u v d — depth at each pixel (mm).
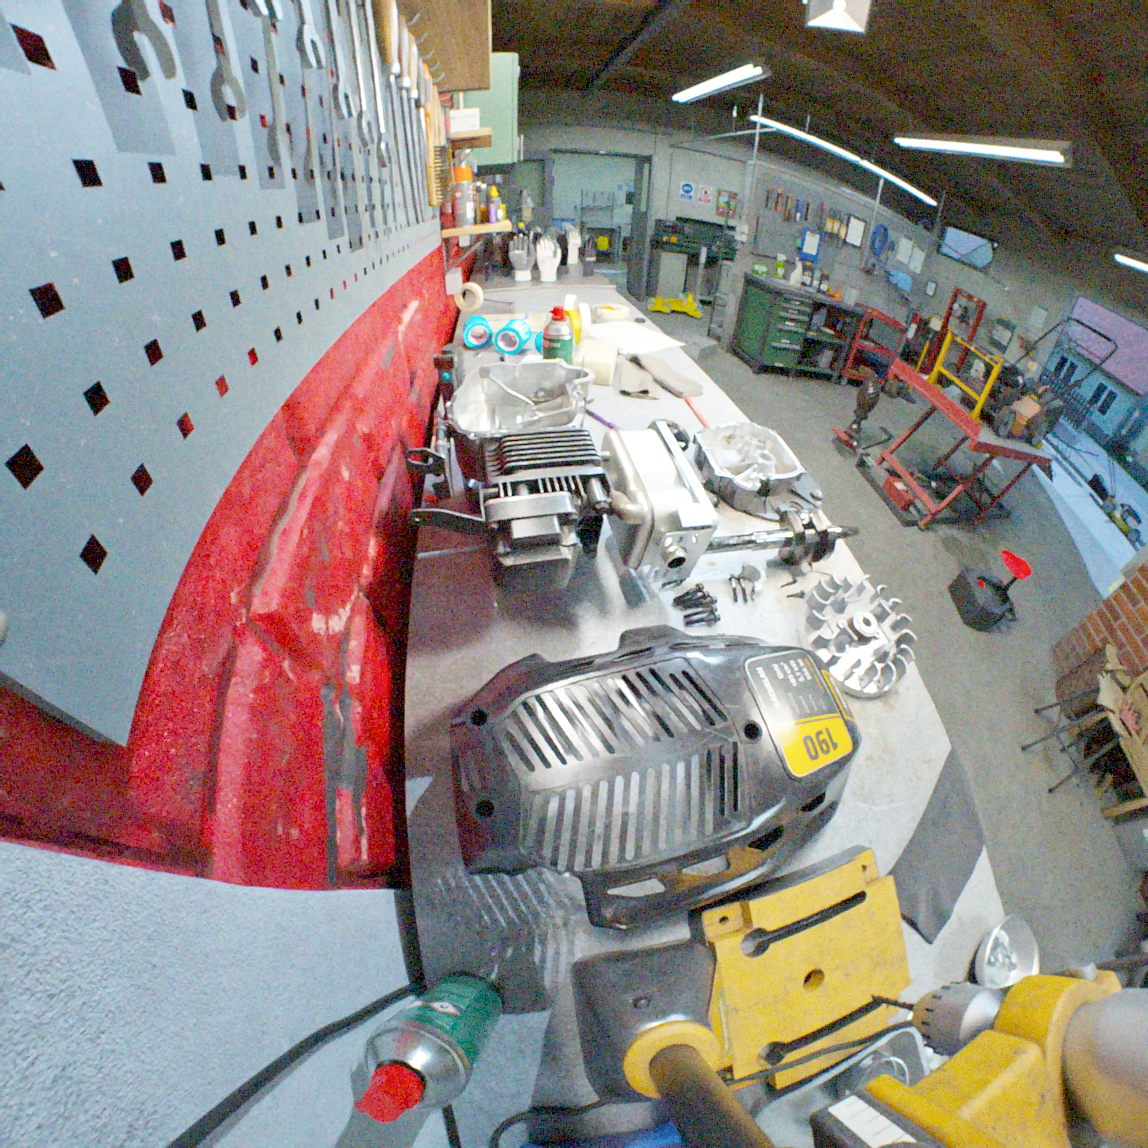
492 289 1587
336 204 226
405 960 249
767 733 299
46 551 51
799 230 2460
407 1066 97
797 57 1028
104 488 75
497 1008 204
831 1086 134
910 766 361
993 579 1534
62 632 55
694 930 271
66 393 51
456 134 619
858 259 2640
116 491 81
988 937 178
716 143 3156
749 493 595
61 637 54
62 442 54
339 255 259
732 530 601
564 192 5809
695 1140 57
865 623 465
